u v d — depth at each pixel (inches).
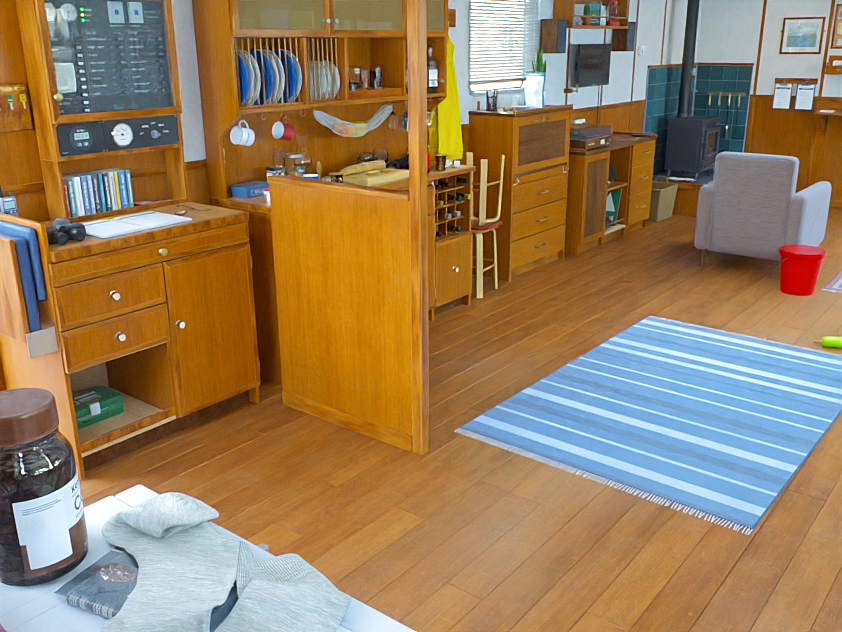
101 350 120.73
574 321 191.14
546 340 179.11
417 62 110.65
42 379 122.46
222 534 29.40
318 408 142.42
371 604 95.36
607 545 106.16
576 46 256.11
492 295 211.21
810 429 136.98
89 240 118.35
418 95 112.03
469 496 117.85
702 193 229.01
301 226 133.64
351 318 131.87
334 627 24.45
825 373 159.89
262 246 149.95
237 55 144.82
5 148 124.85
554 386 154.81
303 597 24.93
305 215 132.37
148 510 30.50
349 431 137.87
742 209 223.73
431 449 131.54
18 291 110.93
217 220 132.74
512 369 163.44
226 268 136.29
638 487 119.59
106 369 145.03
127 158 141.36
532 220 227.01
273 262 149.18
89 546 28.63
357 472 124.67
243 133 149.25
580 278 225.78
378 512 114.03
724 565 101.96
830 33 303.51
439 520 111.99
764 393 151.05
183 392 134.14
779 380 156.77
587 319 192.45
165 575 26.11
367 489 119.90
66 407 119.87
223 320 137.92
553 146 228.17
